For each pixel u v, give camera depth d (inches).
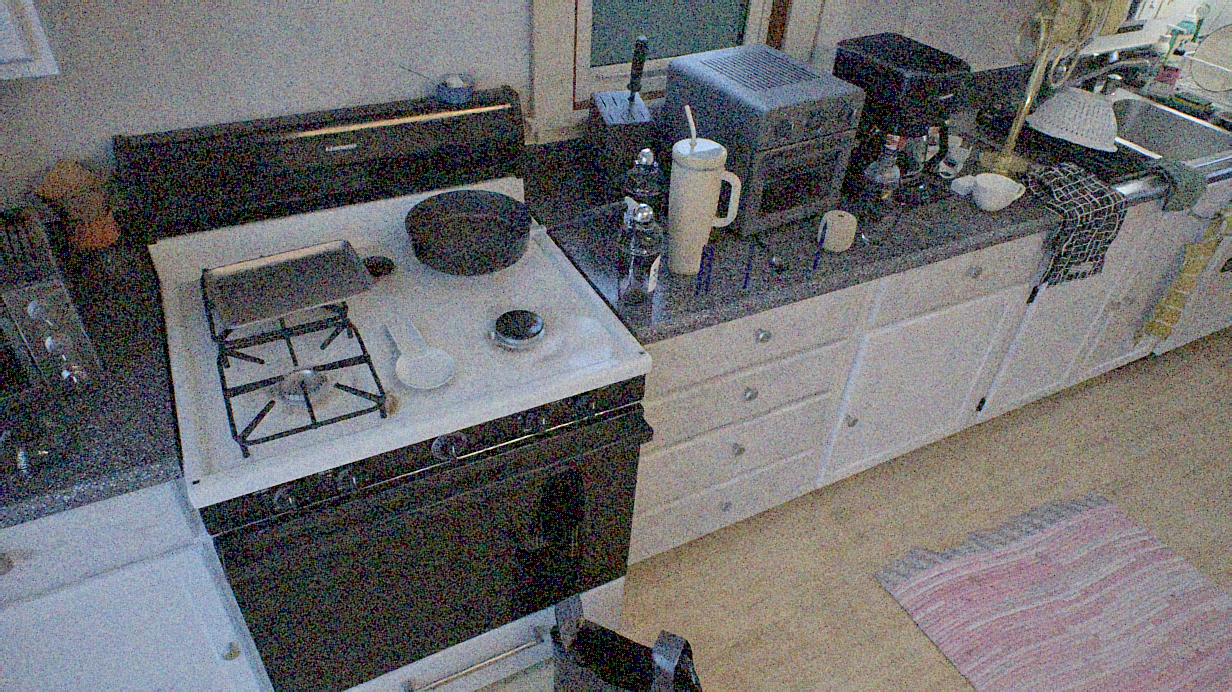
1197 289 103.66
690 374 64.86
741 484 79.03
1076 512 93.91
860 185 74.71
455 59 65.15
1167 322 98.65
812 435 79.89
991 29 92.43
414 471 51.97
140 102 56.43
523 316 57.52
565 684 66.26
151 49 54.86
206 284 59.82
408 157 63.66
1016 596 84.27
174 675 57.72
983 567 86.98
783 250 68.08
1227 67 100.79
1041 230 75.36
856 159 78.44
